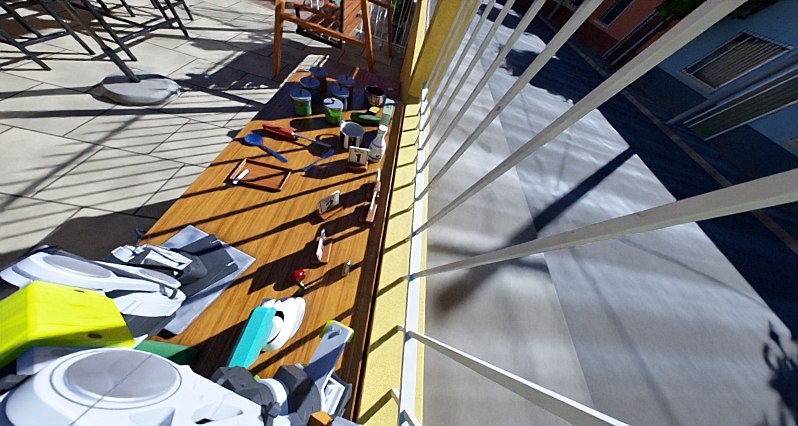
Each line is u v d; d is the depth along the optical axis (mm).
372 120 859
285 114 778
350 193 665
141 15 2126
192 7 2471
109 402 67
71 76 1521
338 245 561
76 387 65
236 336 406
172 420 72
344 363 429
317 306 471
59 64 1548
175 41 2053
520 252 203
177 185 1310
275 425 94
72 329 98
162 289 197
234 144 644
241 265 462
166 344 363
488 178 288
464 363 238
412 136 926
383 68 2993
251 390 118
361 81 1705
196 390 90
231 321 416
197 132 1559
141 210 1180
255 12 2839
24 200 1060
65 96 1425
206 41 2190
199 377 99
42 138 1241
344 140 727
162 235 462
